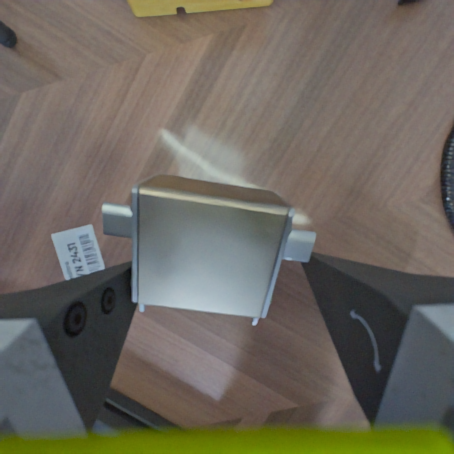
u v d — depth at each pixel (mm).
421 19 213
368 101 223
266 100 226
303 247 89
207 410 269
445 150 222
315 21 216
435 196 232
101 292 66
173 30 221
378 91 222
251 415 268
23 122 236
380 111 224
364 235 239
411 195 232
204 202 69
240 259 77
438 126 224
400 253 240
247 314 85
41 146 238
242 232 73
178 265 77
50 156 239
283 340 256
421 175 230
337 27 216
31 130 237
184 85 227
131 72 227
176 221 71
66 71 229
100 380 64
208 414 270
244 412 268
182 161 236
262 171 234
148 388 268
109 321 70
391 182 232
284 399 265
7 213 248
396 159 229
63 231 249
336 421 266
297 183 235
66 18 223
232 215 71
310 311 251
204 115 229
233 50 221
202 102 228
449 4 211
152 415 266
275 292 249
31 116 235
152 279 79
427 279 57
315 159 231
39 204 246
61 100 232
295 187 235
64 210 246
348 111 225
